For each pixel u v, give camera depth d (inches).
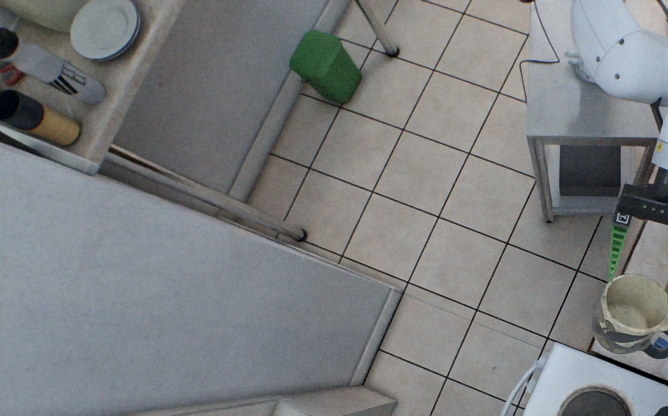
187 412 35.63
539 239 70.53
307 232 70.53
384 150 71.11
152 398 32.80
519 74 71.68
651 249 36.52
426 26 72.03
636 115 41.74
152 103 50.51
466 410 69.42
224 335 37.80
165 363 32.79
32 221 20.88
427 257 70.39
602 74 16.80
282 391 49.95
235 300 37.43
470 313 70.03
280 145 71.14
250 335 41.09
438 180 70.91
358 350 64.55
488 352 69.79
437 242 70.49
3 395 22.52
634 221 70.69
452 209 70.71
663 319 21.75
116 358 28.60
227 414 40.17
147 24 35.51
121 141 49.02
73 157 28.11
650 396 34.46
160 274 29.45
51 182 21.01
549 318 70.02
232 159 65.19
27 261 21.36
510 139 71.21
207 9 51.51
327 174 70.96
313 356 53.44
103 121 35.22
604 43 16.12
